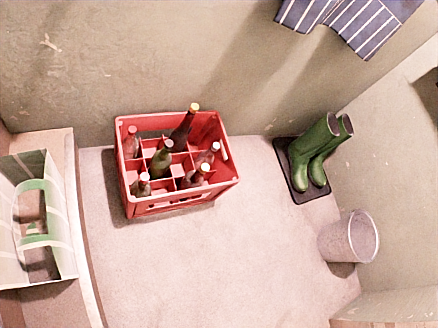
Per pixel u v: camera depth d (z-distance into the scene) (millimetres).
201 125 1007
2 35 338
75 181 702
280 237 1157
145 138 1025
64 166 700
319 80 960
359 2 542
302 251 1178
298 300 1057
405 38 749
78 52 498
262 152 1320
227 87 851
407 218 994
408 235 987
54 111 656
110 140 944
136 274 831
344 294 1182
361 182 1245
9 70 432
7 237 441
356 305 1093
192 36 583
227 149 910
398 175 1034
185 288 885
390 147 1062
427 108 852
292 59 783
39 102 590
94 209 858
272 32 637
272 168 1306
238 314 921
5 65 412
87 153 926
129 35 515
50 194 480
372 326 828
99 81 622
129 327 734
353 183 1295
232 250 1031
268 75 845
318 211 1329
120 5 426
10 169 498
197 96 851
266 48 700
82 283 592
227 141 908
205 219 1038
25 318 462
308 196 1334
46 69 497
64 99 628
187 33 568
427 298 753
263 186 1234
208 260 971
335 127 1132
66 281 573
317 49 754
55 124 716
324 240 1182
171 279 878
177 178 943
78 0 370
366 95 1148
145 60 613
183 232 976
